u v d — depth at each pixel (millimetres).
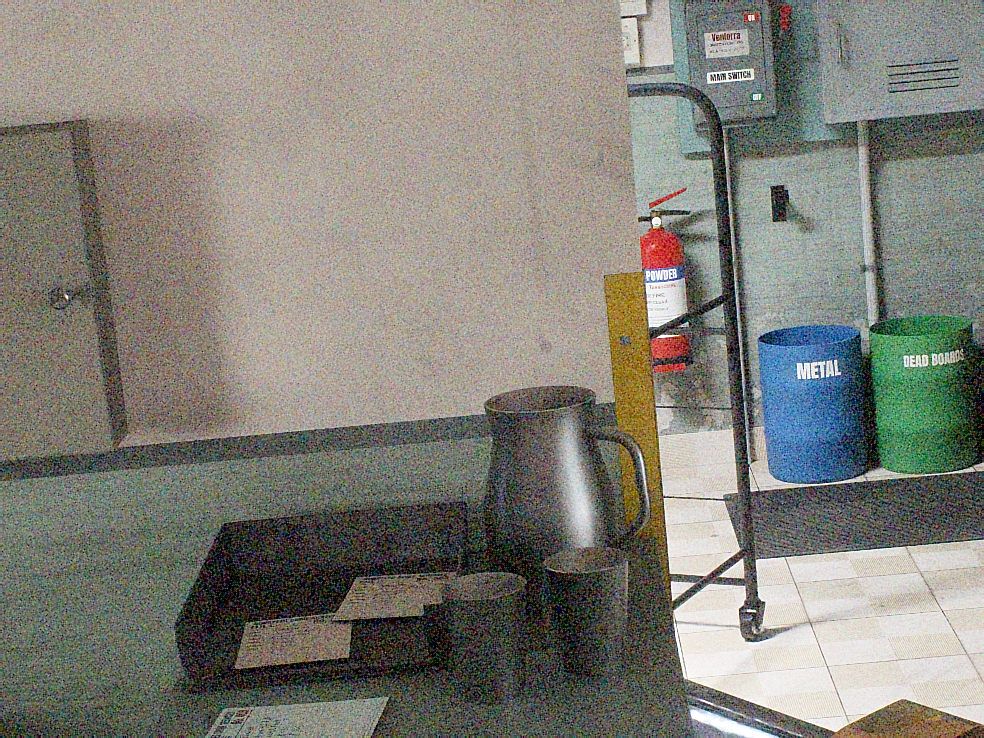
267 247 2360
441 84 2324
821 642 5147
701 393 6743
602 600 1982
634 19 6481
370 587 2306
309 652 2119
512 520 2154
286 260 2363
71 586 2438
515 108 2328
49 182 2262
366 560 2378
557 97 2325
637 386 2383
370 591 2292
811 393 6392
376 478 2409
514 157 2338
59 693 2463
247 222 2355
